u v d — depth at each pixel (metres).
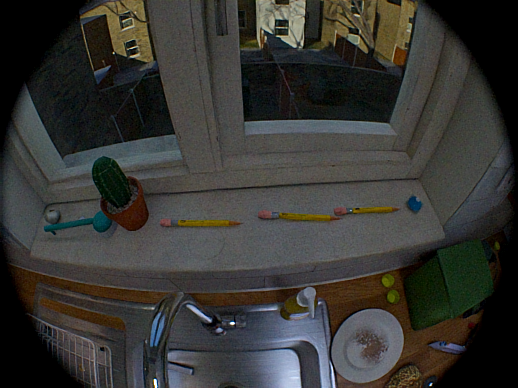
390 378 0.359
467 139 0.300
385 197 0.455
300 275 0.482
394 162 0.441
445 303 0.325
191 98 0.311
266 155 0.442
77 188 0.430
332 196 0.459
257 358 0.564
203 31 0.234
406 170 0.463
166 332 0.176
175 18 0.211
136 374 0.388
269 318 0.490
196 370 0.534
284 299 0.520
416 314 0.424
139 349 0.444
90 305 0.479
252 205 0.450
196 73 0.280
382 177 0.478
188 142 0.375
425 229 0.402
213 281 0.477
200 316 0.323
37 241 0.387
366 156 0.441
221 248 0.397
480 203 0.332
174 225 0.418
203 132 0.362
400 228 0.408
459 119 0.311
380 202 0.448
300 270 0.456
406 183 0.479
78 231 0.412
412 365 0.353
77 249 0.385
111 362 0.392
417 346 0.398
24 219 0.362
